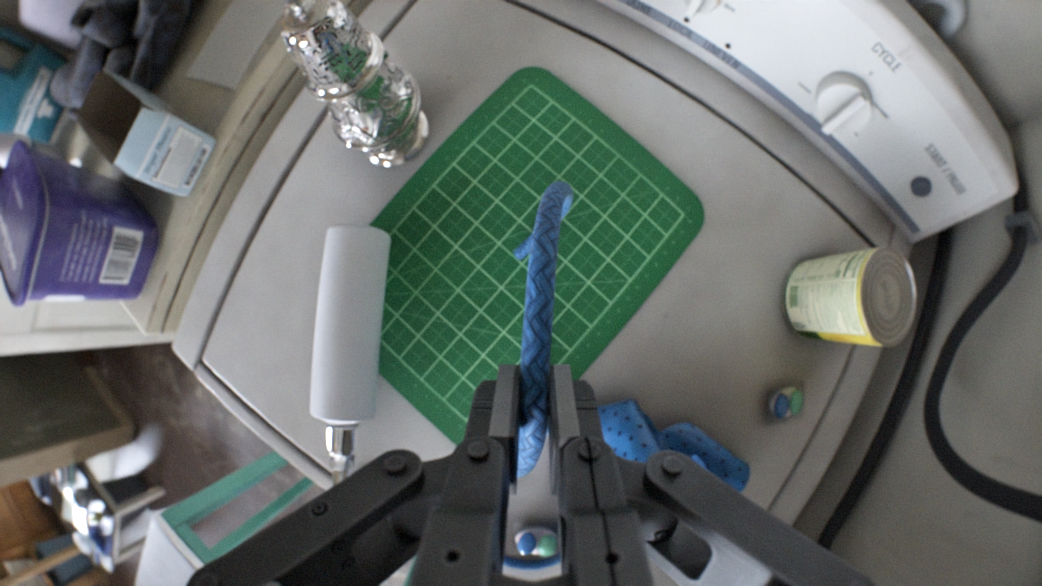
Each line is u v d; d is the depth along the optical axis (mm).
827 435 301
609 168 314
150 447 1241
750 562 51
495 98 319
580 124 317
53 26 244
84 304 616
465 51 325
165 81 338
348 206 321
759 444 303
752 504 62
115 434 1112
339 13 163
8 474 494
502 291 312
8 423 589
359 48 189
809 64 251
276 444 314
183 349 321
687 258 312
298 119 327
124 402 1253
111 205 259
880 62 199
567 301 310
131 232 279
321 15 155
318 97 208
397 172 321
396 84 245
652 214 312
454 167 317
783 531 54
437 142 321
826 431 301
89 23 224
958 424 202
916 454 238
